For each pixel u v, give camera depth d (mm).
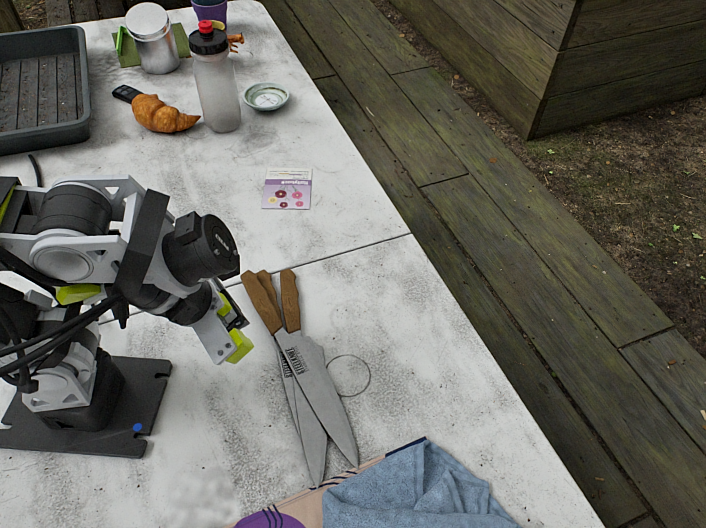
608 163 2160
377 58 2655
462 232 1904
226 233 501
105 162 974
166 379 701
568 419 1463
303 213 904
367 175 971
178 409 675
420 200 2007
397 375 713
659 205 2016
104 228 444
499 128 2312
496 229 1917
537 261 1824
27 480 616
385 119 2327
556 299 1723
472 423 673
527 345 1611
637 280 1788
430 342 747
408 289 806
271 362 720
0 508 597
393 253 851
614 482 1359
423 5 2713
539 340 1623
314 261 841
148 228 443
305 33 2789
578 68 2054
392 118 2333
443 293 803
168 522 591
